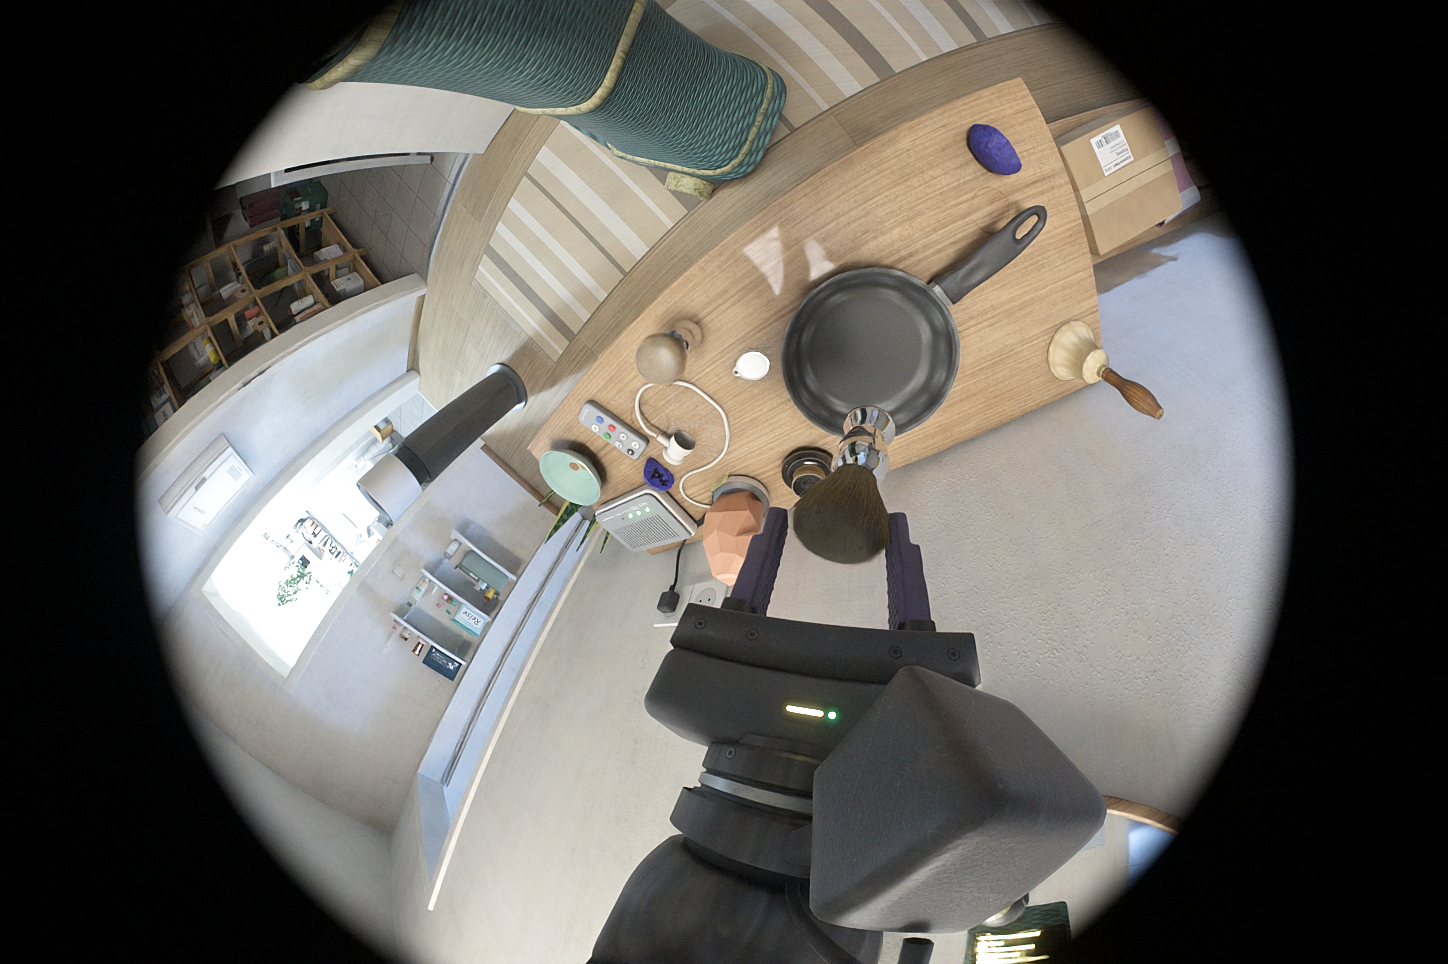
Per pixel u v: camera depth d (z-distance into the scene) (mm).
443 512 1547
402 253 957
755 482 489
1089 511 185
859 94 423
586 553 1103
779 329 330
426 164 629
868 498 146
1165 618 78
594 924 141
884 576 335
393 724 843
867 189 202
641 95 284
